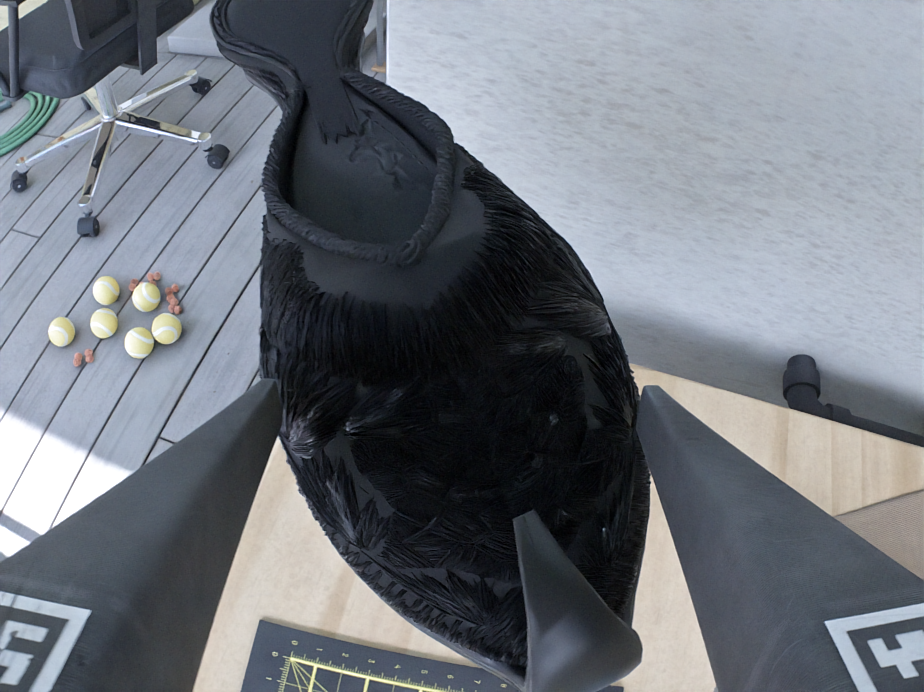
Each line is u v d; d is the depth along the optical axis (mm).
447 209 146
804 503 92
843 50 301
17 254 1533
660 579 334
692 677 303
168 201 1670
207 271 1539
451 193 157
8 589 66
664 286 482
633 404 148
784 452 383
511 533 133
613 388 145
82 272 1511
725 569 88
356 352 132
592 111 386
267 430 130
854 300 433
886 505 363
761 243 423
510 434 135
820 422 397
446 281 132
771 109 346
